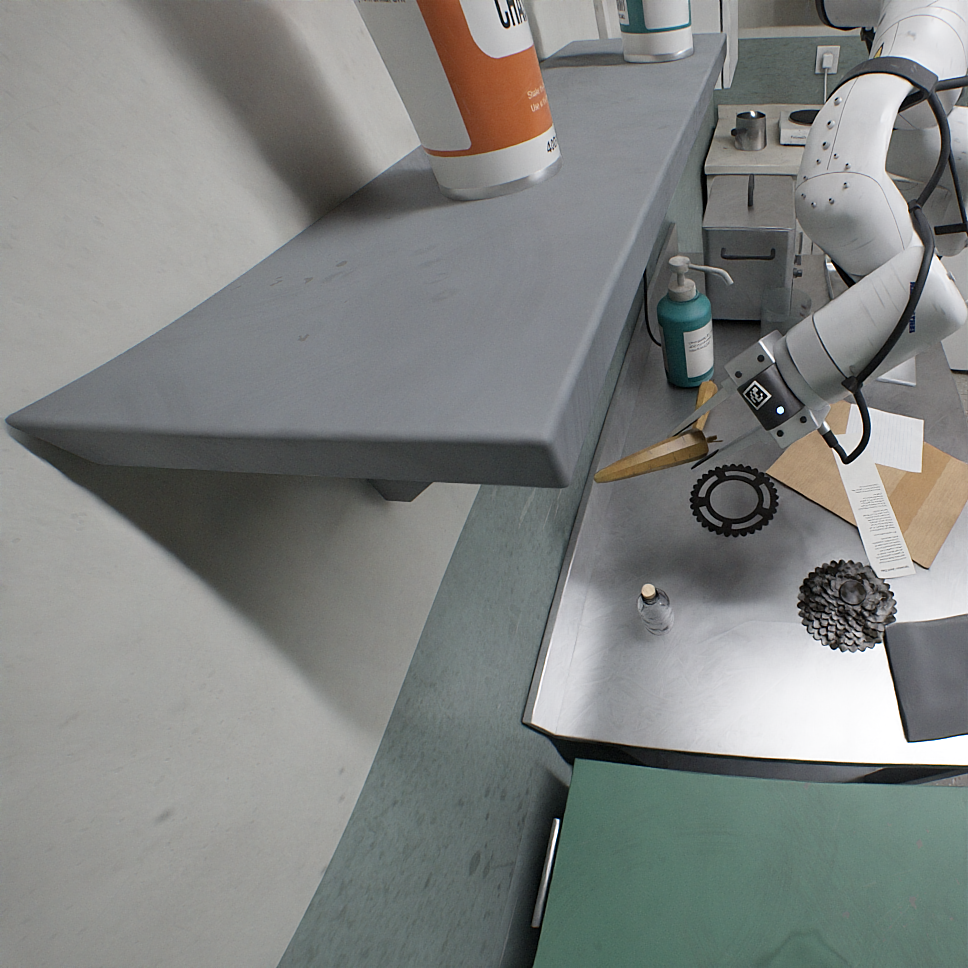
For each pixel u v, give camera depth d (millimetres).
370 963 280
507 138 199
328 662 246
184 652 178
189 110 175
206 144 179
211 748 189
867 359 367
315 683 237
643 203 198
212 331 161
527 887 499
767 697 569
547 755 560
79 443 140
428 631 337
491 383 132
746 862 452
